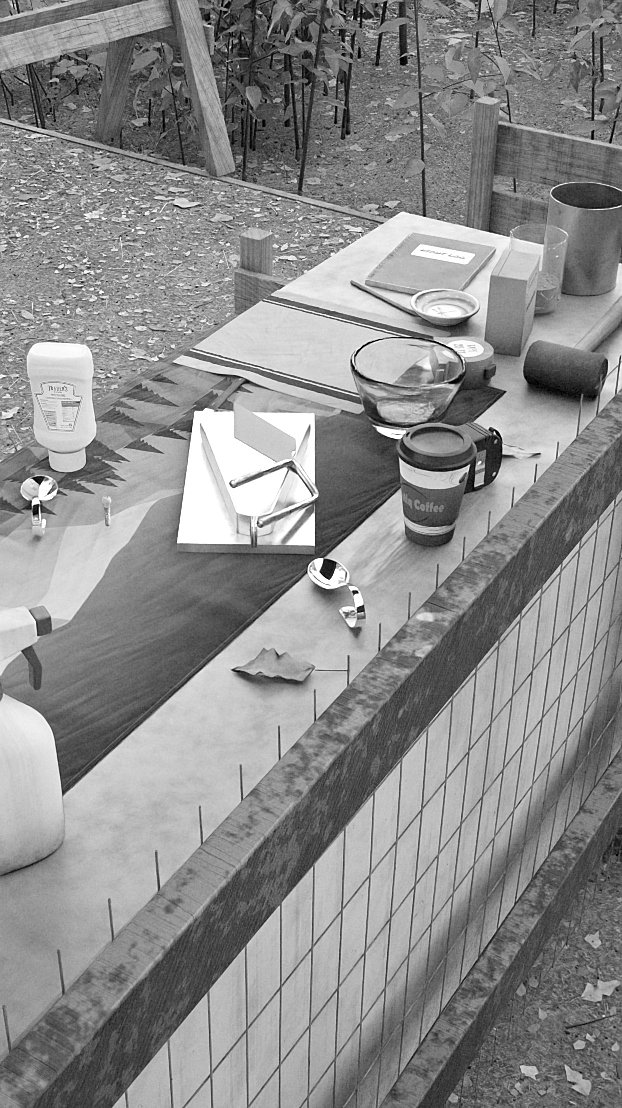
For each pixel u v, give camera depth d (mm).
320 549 1624
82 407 1700
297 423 1828
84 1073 936
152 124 5942
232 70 5645
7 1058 915
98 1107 967
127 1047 977
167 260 4431
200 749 1355
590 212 2117
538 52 6426
